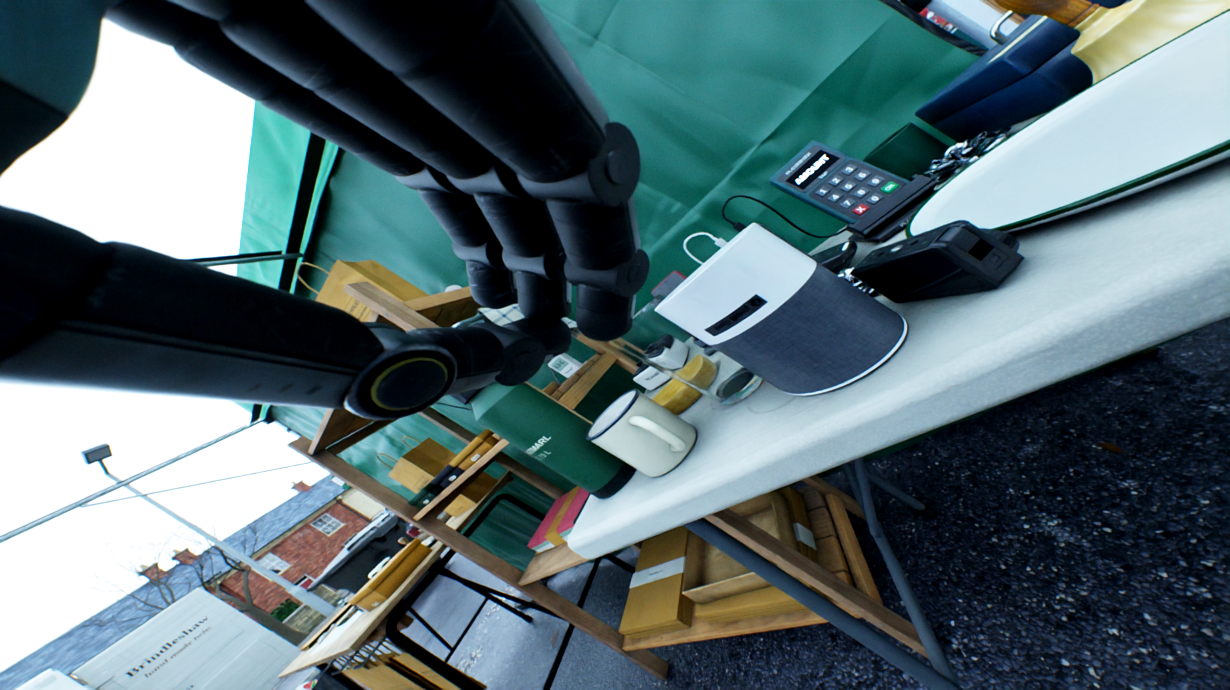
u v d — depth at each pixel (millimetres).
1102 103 277
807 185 445
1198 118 187
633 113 738
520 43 51
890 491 765
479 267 141
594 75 735
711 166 748
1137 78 268
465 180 99
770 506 876
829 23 606
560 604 928
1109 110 261
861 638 375
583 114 67
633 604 959
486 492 1133
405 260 1100
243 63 70
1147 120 218
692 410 413
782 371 248
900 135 468
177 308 53
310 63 59
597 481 375
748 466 250
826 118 663
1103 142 233
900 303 269
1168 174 164
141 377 53
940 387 186
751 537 579
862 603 588
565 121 65
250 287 64
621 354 872
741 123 702
